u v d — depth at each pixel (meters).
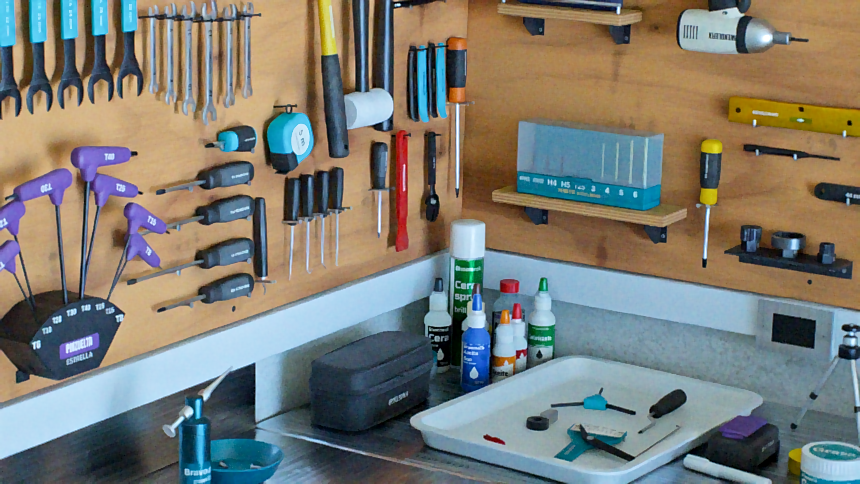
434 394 3.044
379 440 2.826
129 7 2.475
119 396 2.581
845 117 2.884
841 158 2.917
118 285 2.566
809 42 2.911
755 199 3.002
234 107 2.721
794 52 2.927
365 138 3.009
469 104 3.240
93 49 2.461
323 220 2.916
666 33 3.031
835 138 2.917
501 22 3.181
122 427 2.604
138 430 2.634
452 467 2.716
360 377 2.838
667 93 3.048
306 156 2.807
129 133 2.541
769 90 2.958
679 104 3.040
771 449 2.783
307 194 2.867
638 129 3.085
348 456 2.757
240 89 2.727
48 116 2.409
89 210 2.497
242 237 2.759
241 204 2.721
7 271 2.386
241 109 2.735
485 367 3.052
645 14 3.044
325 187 2.899
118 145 2.526
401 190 3.071
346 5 2.916
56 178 2.343
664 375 3.054
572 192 3.082
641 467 2.689
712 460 2.752
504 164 3.226
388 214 3.095
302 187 2.869
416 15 3.082
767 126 2.970
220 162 2.712
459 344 3.170
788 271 2.994
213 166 2.700
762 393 3.073
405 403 2.958
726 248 3.042
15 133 2.364
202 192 2.688
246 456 2.688
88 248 2.506
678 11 3.014
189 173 2.658
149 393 2.633
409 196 3.141
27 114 2.377
